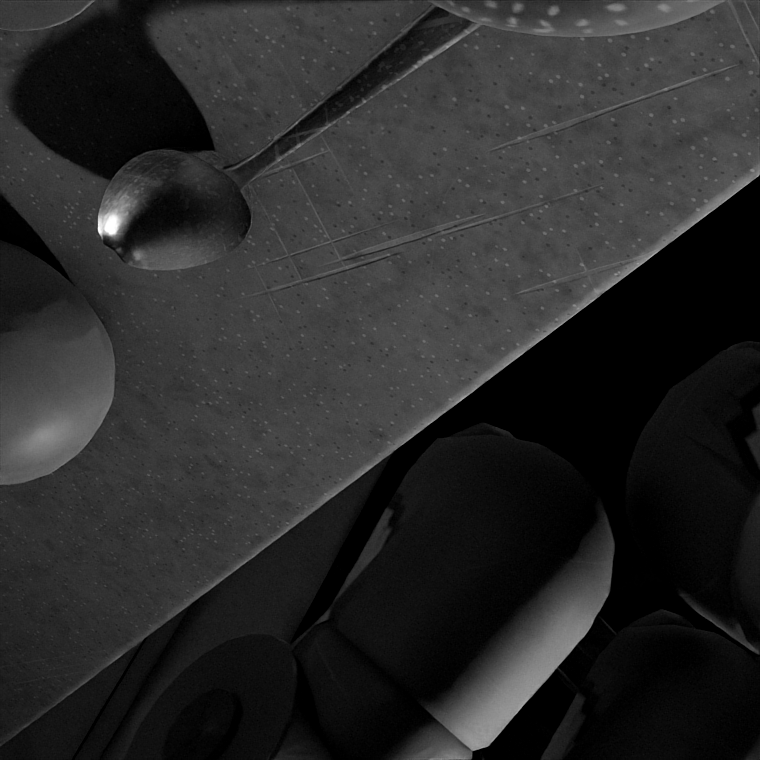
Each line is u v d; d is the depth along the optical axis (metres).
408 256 0.401
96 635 0.561
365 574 0.128
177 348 0.453
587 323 1.723
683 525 0.130
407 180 0.386
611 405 1.783
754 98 0.338
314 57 0.373
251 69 0.382
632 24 0.298
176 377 0.461
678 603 1.943
